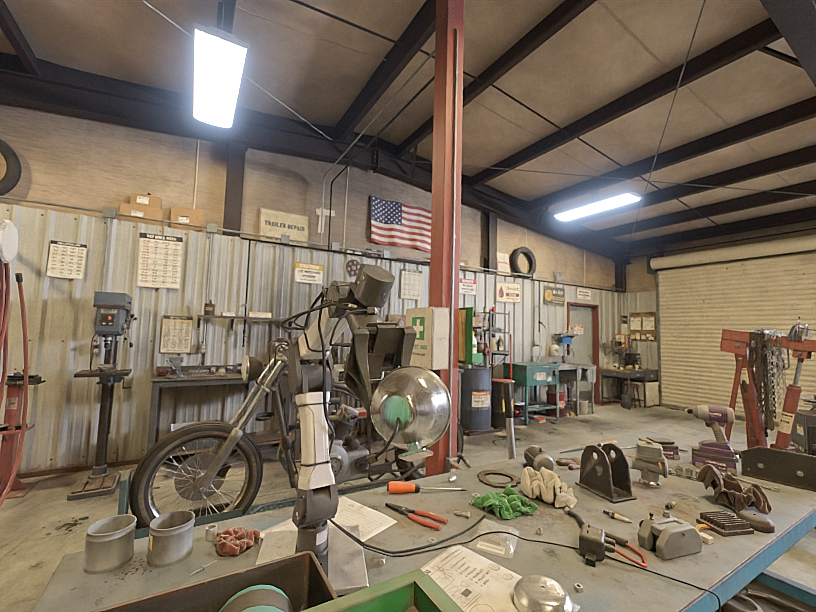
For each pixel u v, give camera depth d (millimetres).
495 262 6321
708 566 804
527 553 833
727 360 6690
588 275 7904
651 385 7447
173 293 3887
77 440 3437
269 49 3447
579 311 7595
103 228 3615
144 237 3751
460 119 2373
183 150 4127
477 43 3517
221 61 2736
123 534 753
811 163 4451
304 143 4693
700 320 7079
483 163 5651
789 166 4564
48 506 2745
